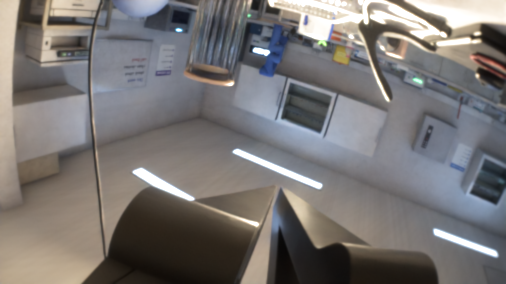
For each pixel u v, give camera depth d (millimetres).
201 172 3219
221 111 4759
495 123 2636
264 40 3737
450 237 2647
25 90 2128
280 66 4135
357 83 3643
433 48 505
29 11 1875
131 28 3018
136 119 3646
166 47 3649
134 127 3662
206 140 4098
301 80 3847
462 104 2769
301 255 62
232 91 4592
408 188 3502
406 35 530
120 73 3121
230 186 3070
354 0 412
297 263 62
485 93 2303
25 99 1936
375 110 3292
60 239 1731
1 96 1520
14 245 1482
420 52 2654
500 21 219
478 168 2659
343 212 2977
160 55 3609
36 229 1719
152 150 3442
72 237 1797
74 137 2422
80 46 2074
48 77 2315
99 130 3139
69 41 1998
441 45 459
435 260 2242
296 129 4200
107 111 3157
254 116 4490
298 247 66
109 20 2015
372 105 3391
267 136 4447
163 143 3696
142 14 1794
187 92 4433
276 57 3127
